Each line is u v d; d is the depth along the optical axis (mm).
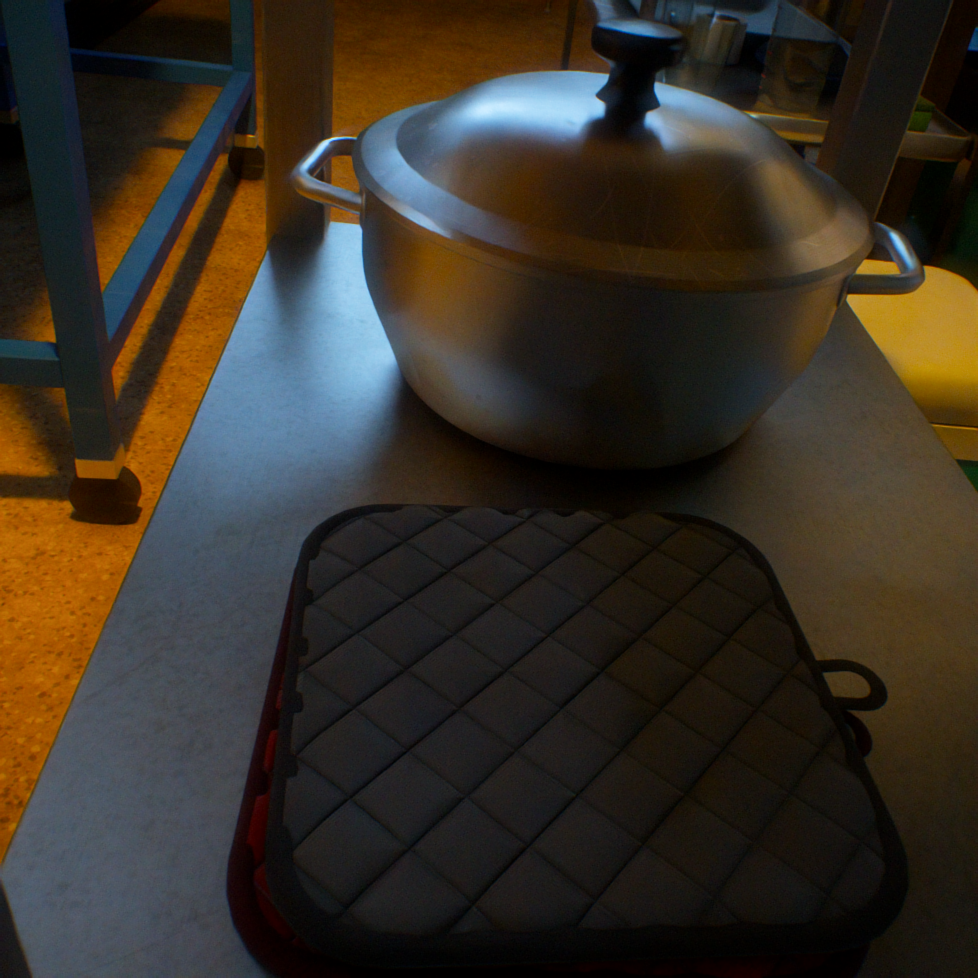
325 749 292
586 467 455
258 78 2479
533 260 374
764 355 415
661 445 441
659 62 422
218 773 305
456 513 395
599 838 277
